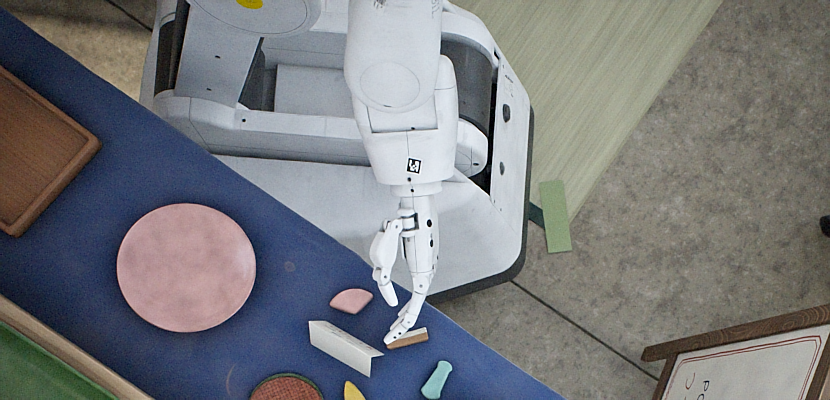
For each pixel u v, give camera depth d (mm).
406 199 893
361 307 1010
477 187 1386
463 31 1321
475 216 1429
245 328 1015
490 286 1675
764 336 1311
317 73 1442
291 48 1393
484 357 1011
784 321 1261
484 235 1490
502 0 1825
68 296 1021
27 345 911
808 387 1147
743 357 1342
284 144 1350
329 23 1341
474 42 1336
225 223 1013
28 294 1021
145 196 1038
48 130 1041
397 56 767
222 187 1040
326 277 1025
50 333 927
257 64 1368
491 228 1489
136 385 1006
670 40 1813
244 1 991
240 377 1007
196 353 1011
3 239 1030
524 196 1668
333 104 1434
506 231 1544
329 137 1317
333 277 1024
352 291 1010
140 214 1035
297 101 1435
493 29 1816
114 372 995
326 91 1437
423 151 867
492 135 1534
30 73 1058
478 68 1333
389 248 874
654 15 1820
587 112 1792
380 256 870
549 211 1761
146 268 1013
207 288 1013
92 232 1031
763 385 1253
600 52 1810
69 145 1039
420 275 912
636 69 1805
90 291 1021
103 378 920
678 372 1540
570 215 1762
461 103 1308
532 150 1717
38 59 1060
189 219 1018
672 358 1576
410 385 1006
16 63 1060
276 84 1439
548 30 1817
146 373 1008
